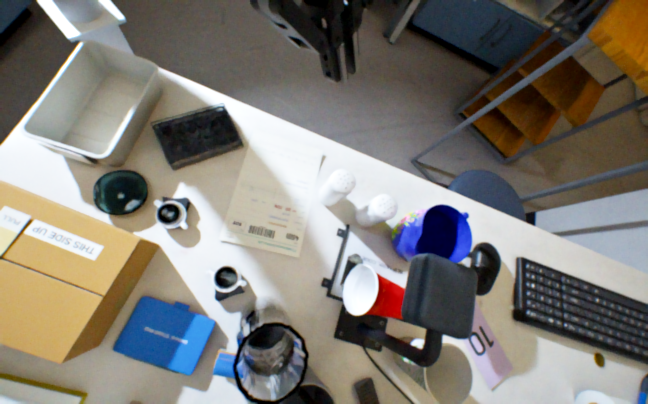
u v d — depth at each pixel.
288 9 0.161
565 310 0.557
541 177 1.933
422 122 1.792
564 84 1.497
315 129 1.578
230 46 1.581
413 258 0.325
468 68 2.042
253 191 0.481
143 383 0.374
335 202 0.479
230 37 1.597
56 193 0.407
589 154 2.130
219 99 0.511
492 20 1.714
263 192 0.485
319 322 0.452
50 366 0.355
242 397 0.398
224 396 0.393
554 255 0.615
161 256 0.420
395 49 1.905
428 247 0.518
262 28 1.670
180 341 0.382
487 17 1.708
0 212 0.318
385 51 1.876
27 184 0.401
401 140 1.711
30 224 0.325
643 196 1.222
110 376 0.367
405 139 1.721
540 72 0.929
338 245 0.495
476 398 0.484
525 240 0.605
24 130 0.366
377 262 0.505
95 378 0.363
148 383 0.375
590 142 2.172
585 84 1.547
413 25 1.960
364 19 1.906
